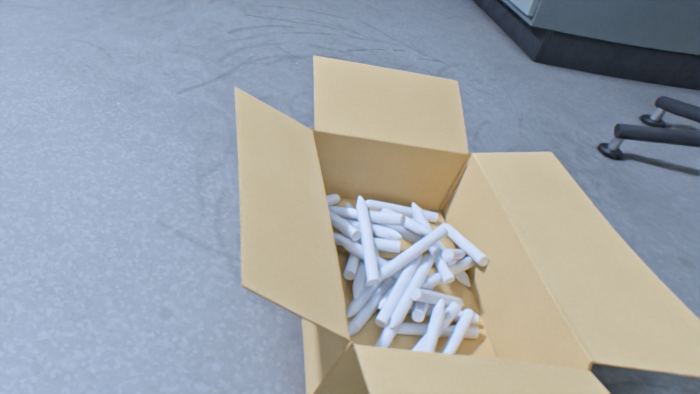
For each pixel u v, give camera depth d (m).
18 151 0.748
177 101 0.871
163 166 0.729
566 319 0.374
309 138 0.609
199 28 1.115
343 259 0.580
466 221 0.574
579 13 0.979
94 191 0.683
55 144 0.764
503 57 1.081
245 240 0.416
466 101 0.901
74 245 0.604
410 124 0.623
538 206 0.489
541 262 0.430
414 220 0.554
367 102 0.644
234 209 0.659
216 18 1.164
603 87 0.978
